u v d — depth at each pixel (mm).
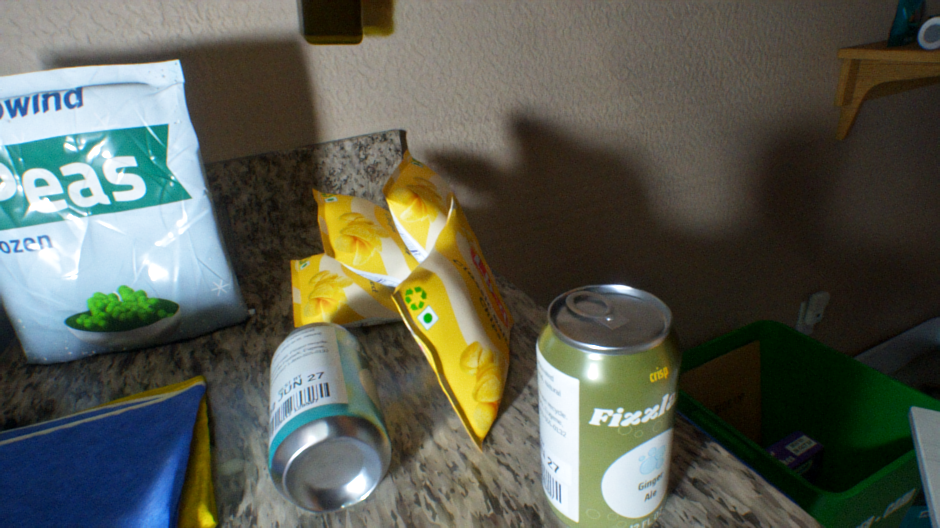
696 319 1203
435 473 330
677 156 998
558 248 951
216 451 360
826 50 1075
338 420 284
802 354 1190
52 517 303
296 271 511
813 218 1264
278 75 654
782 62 1032
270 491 327
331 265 492
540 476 322
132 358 469
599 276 1020
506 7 751
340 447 293
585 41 826
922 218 1496
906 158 1348
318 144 693
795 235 1257
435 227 410
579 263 986
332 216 455
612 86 878
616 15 833
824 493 824
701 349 1173
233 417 390
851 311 1509
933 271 1645
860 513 898
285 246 667
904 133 1304
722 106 1003
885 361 1627
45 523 300
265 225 690
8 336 496
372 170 728
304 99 677
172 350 475
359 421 290
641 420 236
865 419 1095
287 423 287
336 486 302
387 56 704
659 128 955
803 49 1044
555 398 247
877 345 1661
